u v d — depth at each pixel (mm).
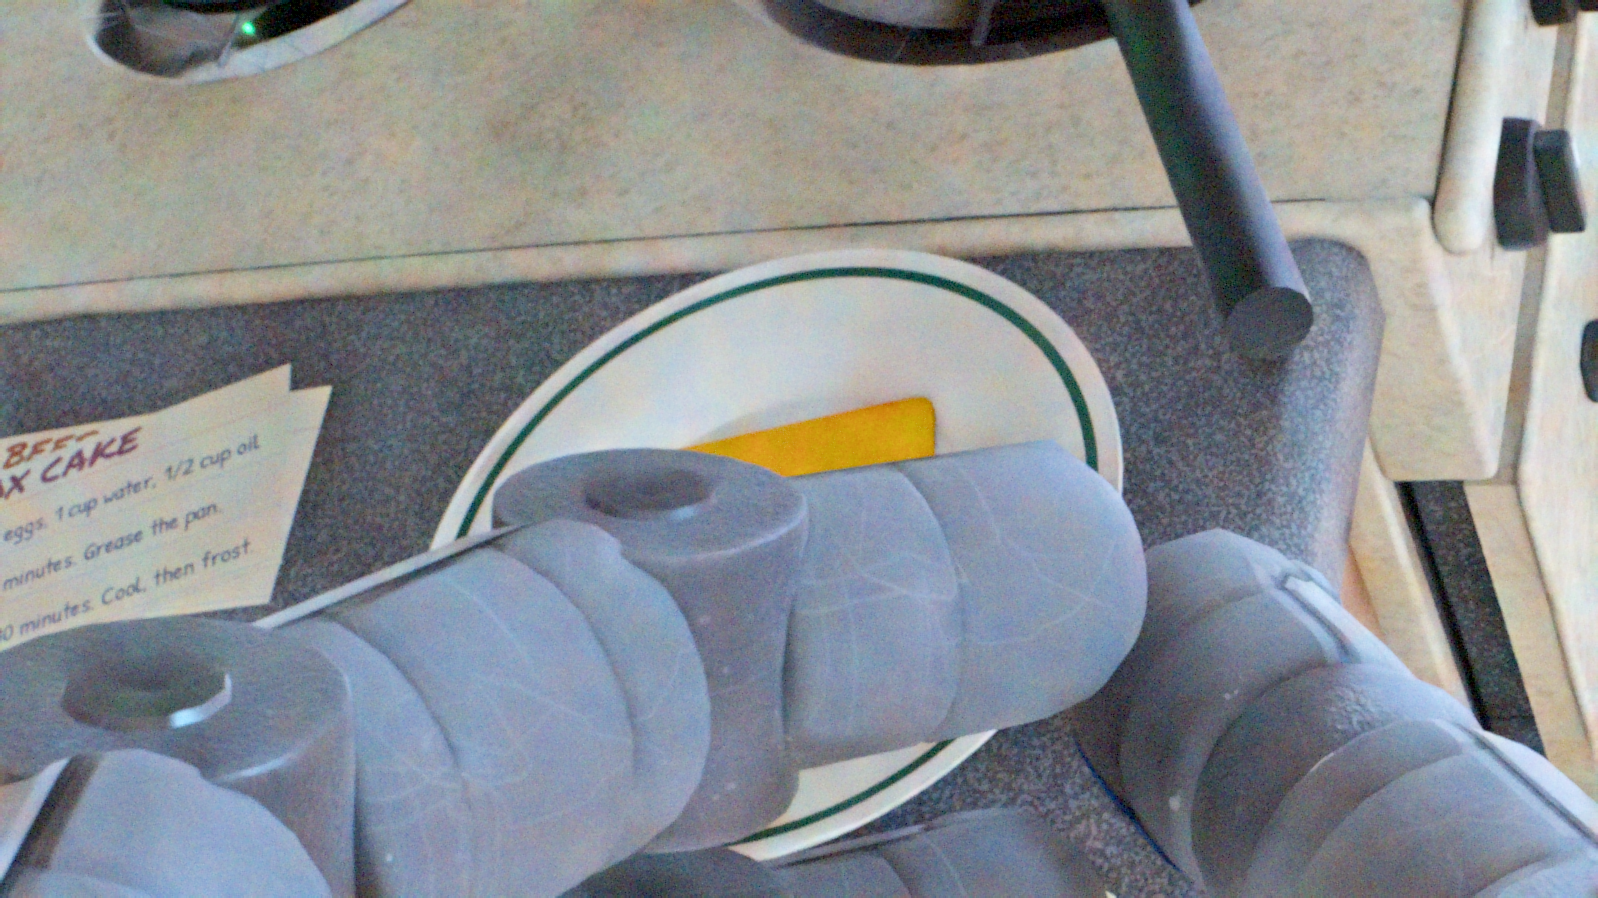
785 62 819
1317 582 182
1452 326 772
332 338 789
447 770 119
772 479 145
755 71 819
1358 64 775
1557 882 136
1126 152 771
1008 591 149
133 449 778
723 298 741
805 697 142
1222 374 720
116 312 820
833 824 639
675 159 804
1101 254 751
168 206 839
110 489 771
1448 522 870
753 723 141
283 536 747
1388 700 157
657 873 151
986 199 770
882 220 773
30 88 892
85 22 904
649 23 842
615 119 819
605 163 809
